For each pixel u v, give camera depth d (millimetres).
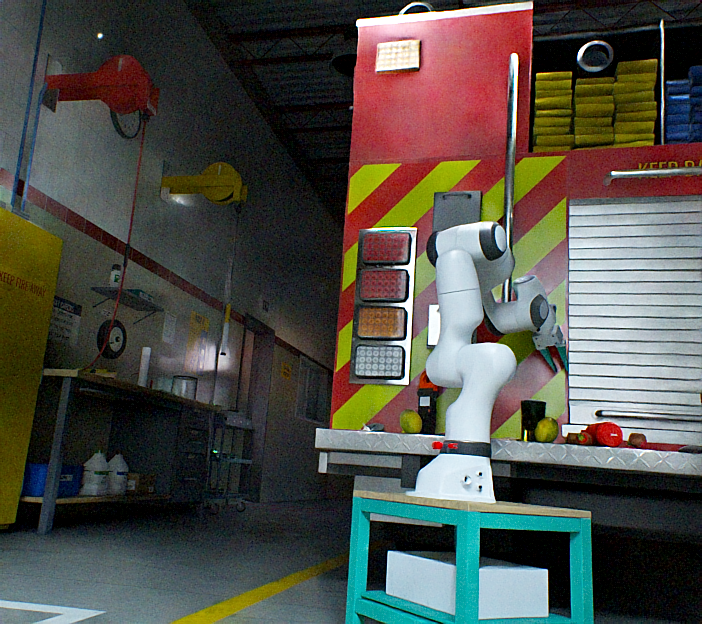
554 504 2437
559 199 2507
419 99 2727
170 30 6463
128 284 5810
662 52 2554
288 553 3780
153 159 6179
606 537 7546
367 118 2764
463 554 1481
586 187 2495
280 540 4424
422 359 2496
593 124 2593
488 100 2657
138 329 5969
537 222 2507
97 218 5386
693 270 2383
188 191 6377
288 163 9686
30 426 3956
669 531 2341
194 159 6936
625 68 2583
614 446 2115
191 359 6924
